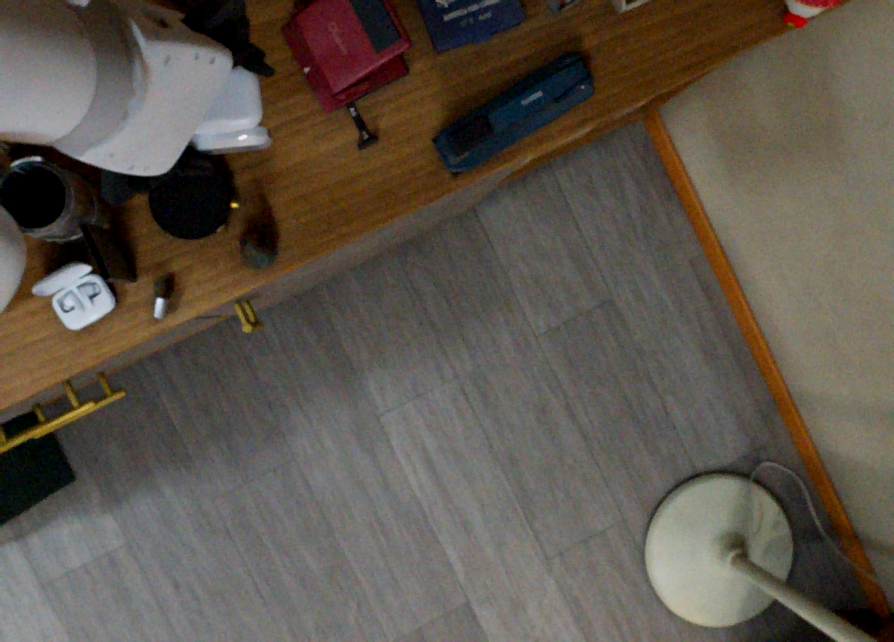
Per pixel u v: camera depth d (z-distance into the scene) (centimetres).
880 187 119.1
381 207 97.2
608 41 99.9
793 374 171.9
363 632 175.4
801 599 147.1
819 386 163.8
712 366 182.7
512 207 177.9
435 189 97.9
